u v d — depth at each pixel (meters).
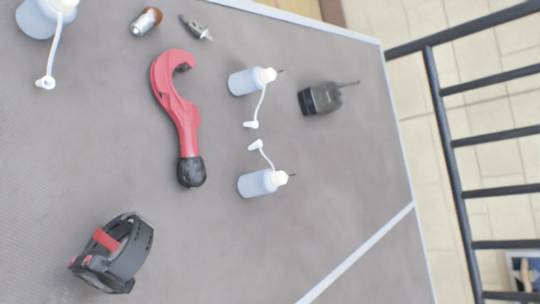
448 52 2.245
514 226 2.189
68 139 0.350
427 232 2.496
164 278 0.407
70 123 0.354
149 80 0.434
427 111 2.373
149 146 0.420
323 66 0.788
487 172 2.227
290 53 0.691
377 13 2.454
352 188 0.803
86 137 0.364
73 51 0.368
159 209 0.417
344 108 0.836
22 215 0.311
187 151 0.435
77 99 0.363
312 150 0.697
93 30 0.388
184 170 0.426
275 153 0.604
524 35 2.013
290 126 0.652
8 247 0.300
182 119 0.439
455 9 2.186
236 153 0.531
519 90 2.067
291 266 0.590
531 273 2.051
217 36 0.540
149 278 0.393
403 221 1.017
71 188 0.346
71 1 0.301
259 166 0.567
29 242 0.312
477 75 2.175
